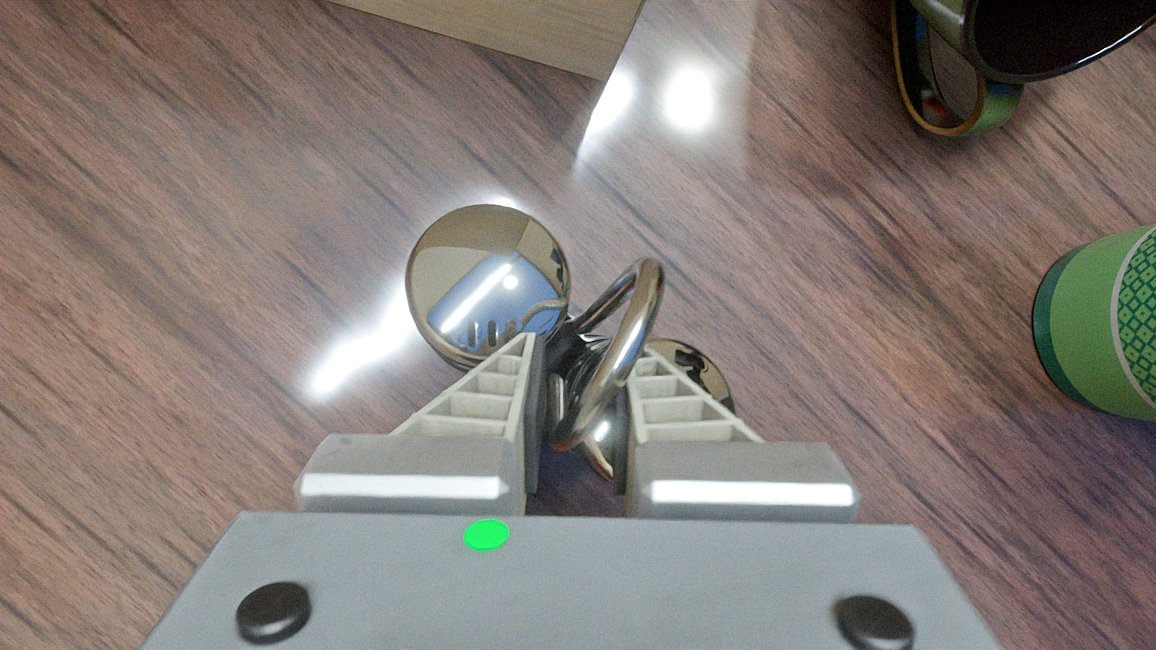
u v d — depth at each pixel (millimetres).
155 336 259
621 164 286
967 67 310
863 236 298
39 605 249
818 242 295
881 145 302
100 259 259
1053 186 311
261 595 61
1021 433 302
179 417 259
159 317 260
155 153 263
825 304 294
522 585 65
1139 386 260
